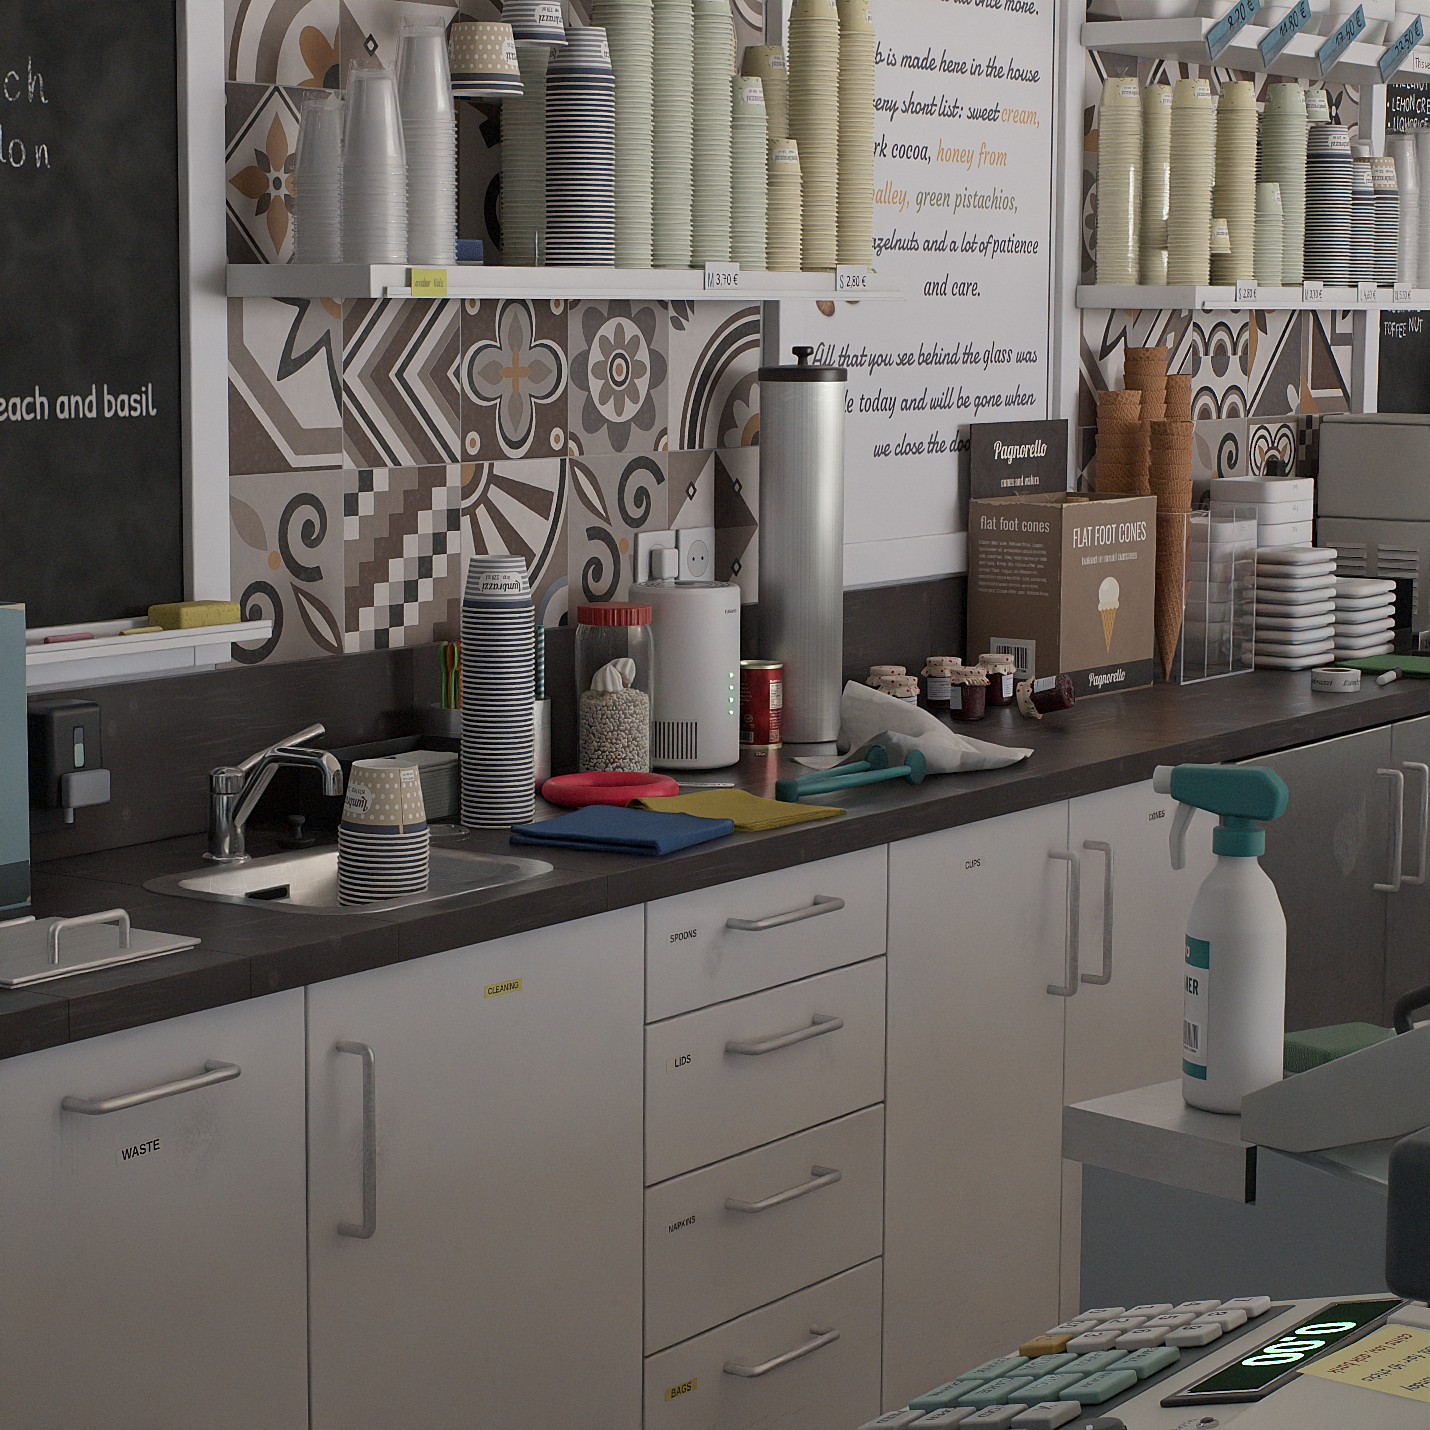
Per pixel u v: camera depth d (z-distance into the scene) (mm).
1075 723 4826
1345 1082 2301
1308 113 5617
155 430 3697
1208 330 5811
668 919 3679
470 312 4148
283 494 3891
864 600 4917
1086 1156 2480
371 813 3454
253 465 3846
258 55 3802
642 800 3930
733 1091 3810
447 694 4050
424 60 3736
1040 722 4835
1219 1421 1263
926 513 5060
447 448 4131
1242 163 5420
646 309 4451
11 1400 2912
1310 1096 2324
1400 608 5927
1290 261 5575
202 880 3498
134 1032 3004
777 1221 3907
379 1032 3286
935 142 5003
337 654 3987
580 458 4356
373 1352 3315
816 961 3935
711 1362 3814
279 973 3121
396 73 4000
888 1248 4119
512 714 3825
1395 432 6003
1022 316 5255
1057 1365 1400
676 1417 3764
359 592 4015
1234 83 5411
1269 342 6013
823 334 4790
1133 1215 2451
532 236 4078
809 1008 3930
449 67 3819
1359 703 5105
